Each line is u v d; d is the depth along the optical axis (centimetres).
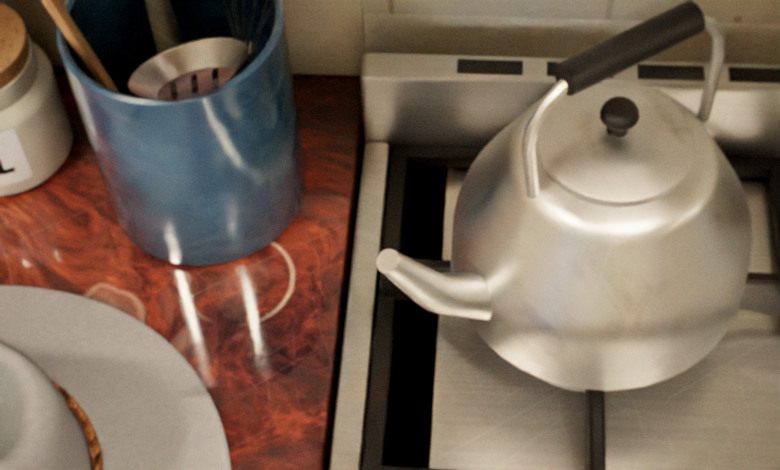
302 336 86.5
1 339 84.6
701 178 73.5
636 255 72.4
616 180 72.0
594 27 94.4
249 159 82.8
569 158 72.9
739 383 85.2
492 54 97.3
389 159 95.4
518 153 75.1
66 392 80.3
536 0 92.0
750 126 92.0
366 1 93.2
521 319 76.2
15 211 93.2
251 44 84.1
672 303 74.2
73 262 90.5
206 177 82.2
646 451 82.7
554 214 72.8
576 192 72.2
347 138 96.0
